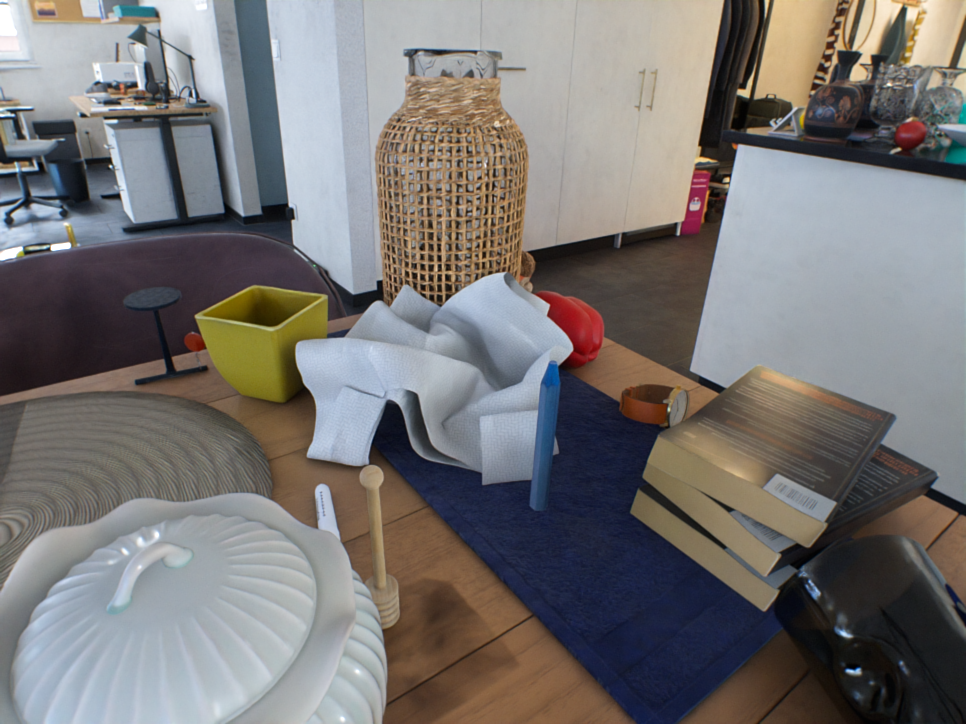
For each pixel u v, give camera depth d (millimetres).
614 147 3330
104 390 579
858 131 1675
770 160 1574
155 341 910
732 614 361
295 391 571
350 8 2232
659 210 3782
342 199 2565
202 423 528
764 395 467
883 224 1394
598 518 434
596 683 323
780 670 332
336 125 2429
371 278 2753
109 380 596
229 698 185
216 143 4023
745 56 3734
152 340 907
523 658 336
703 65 3490
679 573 389
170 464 474
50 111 5435
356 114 2408
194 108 3588
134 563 198
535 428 435
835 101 1380
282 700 192
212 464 477
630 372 644
